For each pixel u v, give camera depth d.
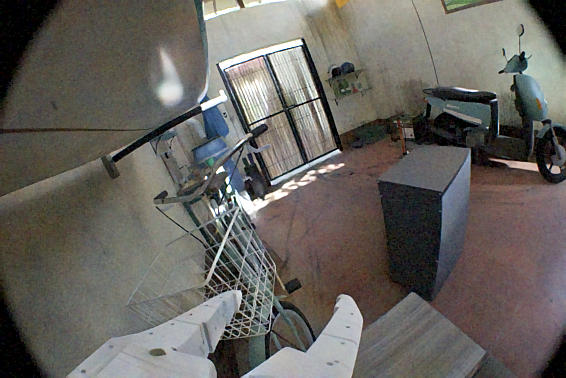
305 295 1.244
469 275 0.844
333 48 2.950
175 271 0.937
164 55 0.196
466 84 1.718
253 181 2.980
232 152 0.577
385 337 0.215
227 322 0.087
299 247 1.708
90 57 0.104
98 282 0.407
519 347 0.386
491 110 1.225
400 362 0.177
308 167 3.456
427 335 0.190
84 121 0.200
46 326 0.171
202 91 0.504
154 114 0.424
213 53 2.404
